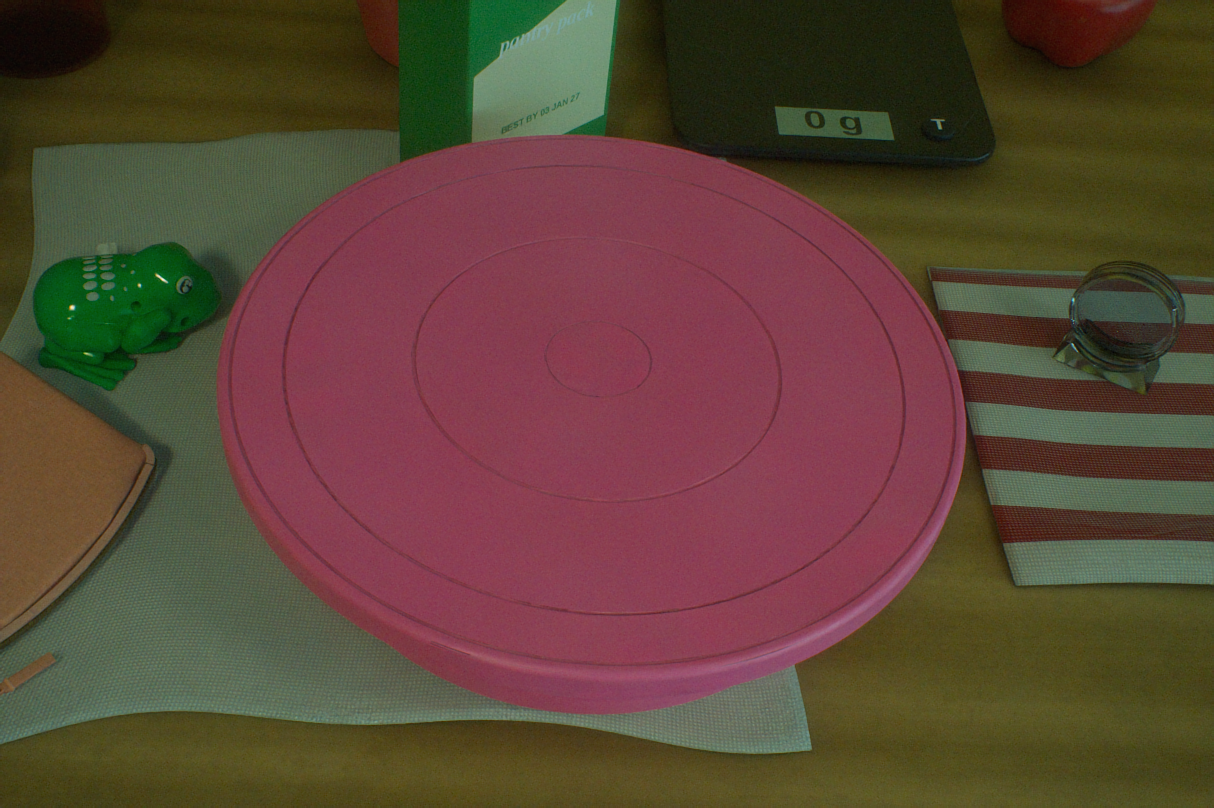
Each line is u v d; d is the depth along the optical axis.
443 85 0.661
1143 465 0.637
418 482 0.507
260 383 0.532
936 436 0.544
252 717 0.524
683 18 0.824
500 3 0.631
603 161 0.639
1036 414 0.652
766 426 0.540
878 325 0.583
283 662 0.540
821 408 0.549
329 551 0.484
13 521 0.551
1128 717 0.551
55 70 0.778
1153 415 0.658
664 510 0.509
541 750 0.524
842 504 0.518
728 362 0.561
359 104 0.777
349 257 0.583
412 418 0.527
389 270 0.579
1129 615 0.584
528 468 0.516
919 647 0.566
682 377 0.553
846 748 0.534
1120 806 0.526
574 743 0.527
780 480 0.523
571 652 0.466
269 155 0.739
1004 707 0.550
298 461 0.509
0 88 0.764
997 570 0.595
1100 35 0.811
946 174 0.773
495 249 0.594
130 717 0.521
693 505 0.511
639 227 0.611
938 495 0.525
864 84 0.793
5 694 0.522
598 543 0.496
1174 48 0.874
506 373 0.547
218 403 0.526
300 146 0.747
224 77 0.785
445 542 0.491
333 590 0.476
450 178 0.622
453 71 0.650
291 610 0.556
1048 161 0.787
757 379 0.556
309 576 0.483
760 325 0.577
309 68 0.796
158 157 0.732
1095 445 0.643
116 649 0.538
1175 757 0.541
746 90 0.781
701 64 0.794
